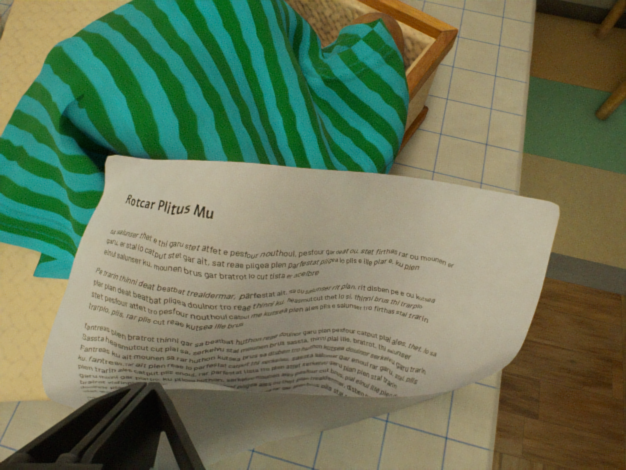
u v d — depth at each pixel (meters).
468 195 0.195
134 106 0.191
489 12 0.473
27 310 0.224
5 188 0.230
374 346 0.212
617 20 1.411
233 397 0.169
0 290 0.228
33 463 0.072
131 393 0.125
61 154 0.189
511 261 0.191
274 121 0.249
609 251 1.171
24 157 0.222
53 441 0.112
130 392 0.126
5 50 0.292
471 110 0.421
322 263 0.190
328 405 0.157
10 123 0.240
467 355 0.186
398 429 0.310
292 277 0.185
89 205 0.201
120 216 0.189
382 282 0.205
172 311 0.177
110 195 0.199
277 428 0.194
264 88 0.245
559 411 1.021
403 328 0.208
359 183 0.182
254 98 0.238
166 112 0.198
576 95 1.378
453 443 0.307
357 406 0.159
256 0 0.244
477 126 0.413
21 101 0.239
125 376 0.192
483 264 0.195
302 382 0.218
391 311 0.208
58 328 0.190
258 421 0.191
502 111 0.421
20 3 0.310
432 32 0.328
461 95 0.427
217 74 0.220
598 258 1.163
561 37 1.475
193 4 0.230
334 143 0.280
